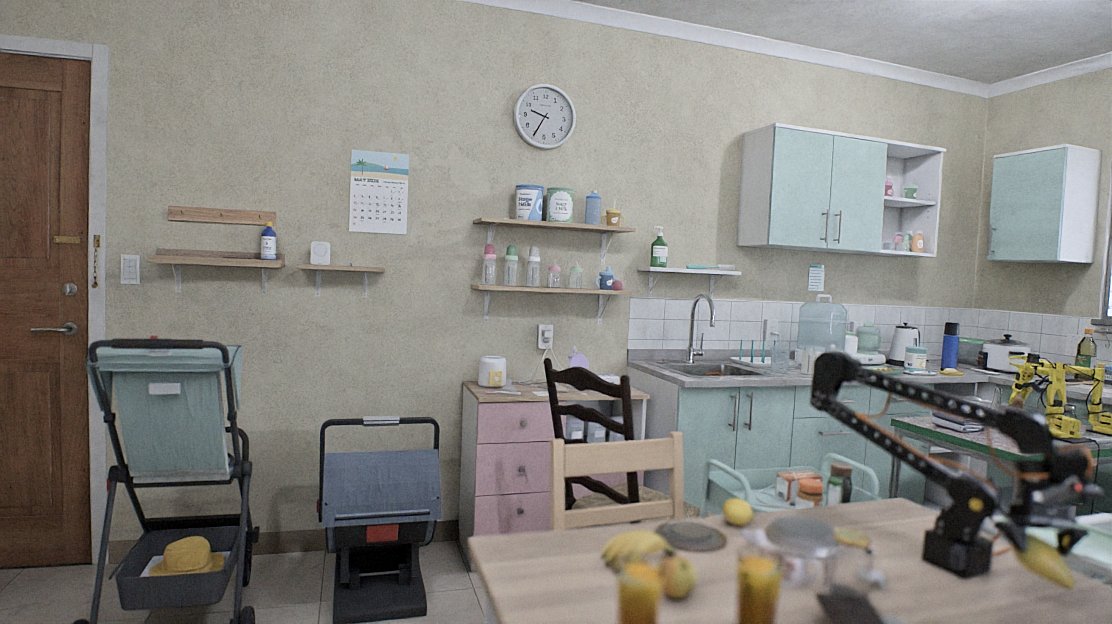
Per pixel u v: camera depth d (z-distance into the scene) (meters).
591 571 1.209
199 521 2.367
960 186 3.833
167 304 2.586
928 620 1.064
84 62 2.432
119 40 2.461
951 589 1.178
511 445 2.672
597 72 3.074
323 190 2.739
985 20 2.878
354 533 2.254
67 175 2.444
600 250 3.146
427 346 2.924
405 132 2.825
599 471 1.740
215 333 2.650
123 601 1.977
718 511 2.806
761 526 1.466
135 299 2.549
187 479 2.162
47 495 2.502
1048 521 1.136
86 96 2.443
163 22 2.504
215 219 2.607
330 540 2.278
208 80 2.571
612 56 3.092
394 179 2.821
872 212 3.291
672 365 3.128
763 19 3.043
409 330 2.894
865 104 3.570
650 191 3.204
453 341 2.959
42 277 2.443
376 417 2.487
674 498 1.823
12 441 2.451
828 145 3.177
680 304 3.300
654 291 3.251
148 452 2.045
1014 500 2.192
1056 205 3.167
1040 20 2.828
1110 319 3.192
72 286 2.472
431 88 2.844
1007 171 3.425
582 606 1.078
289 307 2.732
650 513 1.795
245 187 2.644
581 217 3.104
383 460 2.319
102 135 2.459
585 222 3.112
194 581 2.031
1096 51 3.134
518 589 1.127
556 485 1.691
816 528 1.370
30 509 2.490
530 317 3.063
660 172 3.214
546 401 2.705
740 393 2.795
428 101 2.845
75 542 2.542
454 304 2.947
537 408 2.695
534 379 3.091
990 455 2.286
